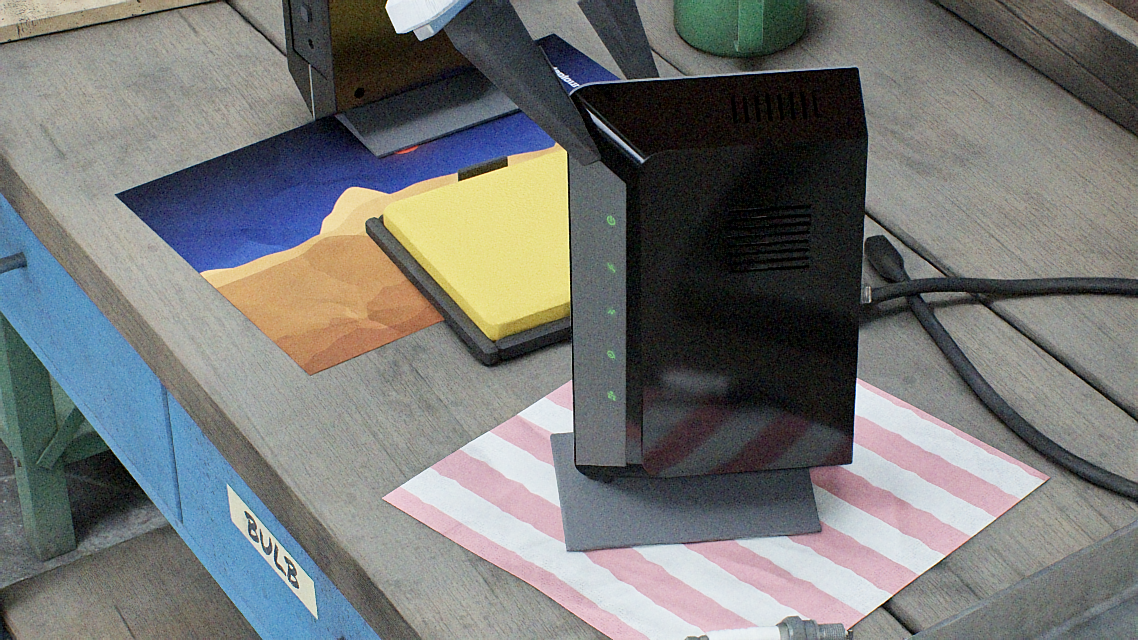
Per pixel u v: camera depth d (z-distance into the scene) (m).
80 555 2.614
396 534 1.316
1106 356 1.419
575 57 1.673
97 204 1.553
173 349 1.444
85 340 1.656
